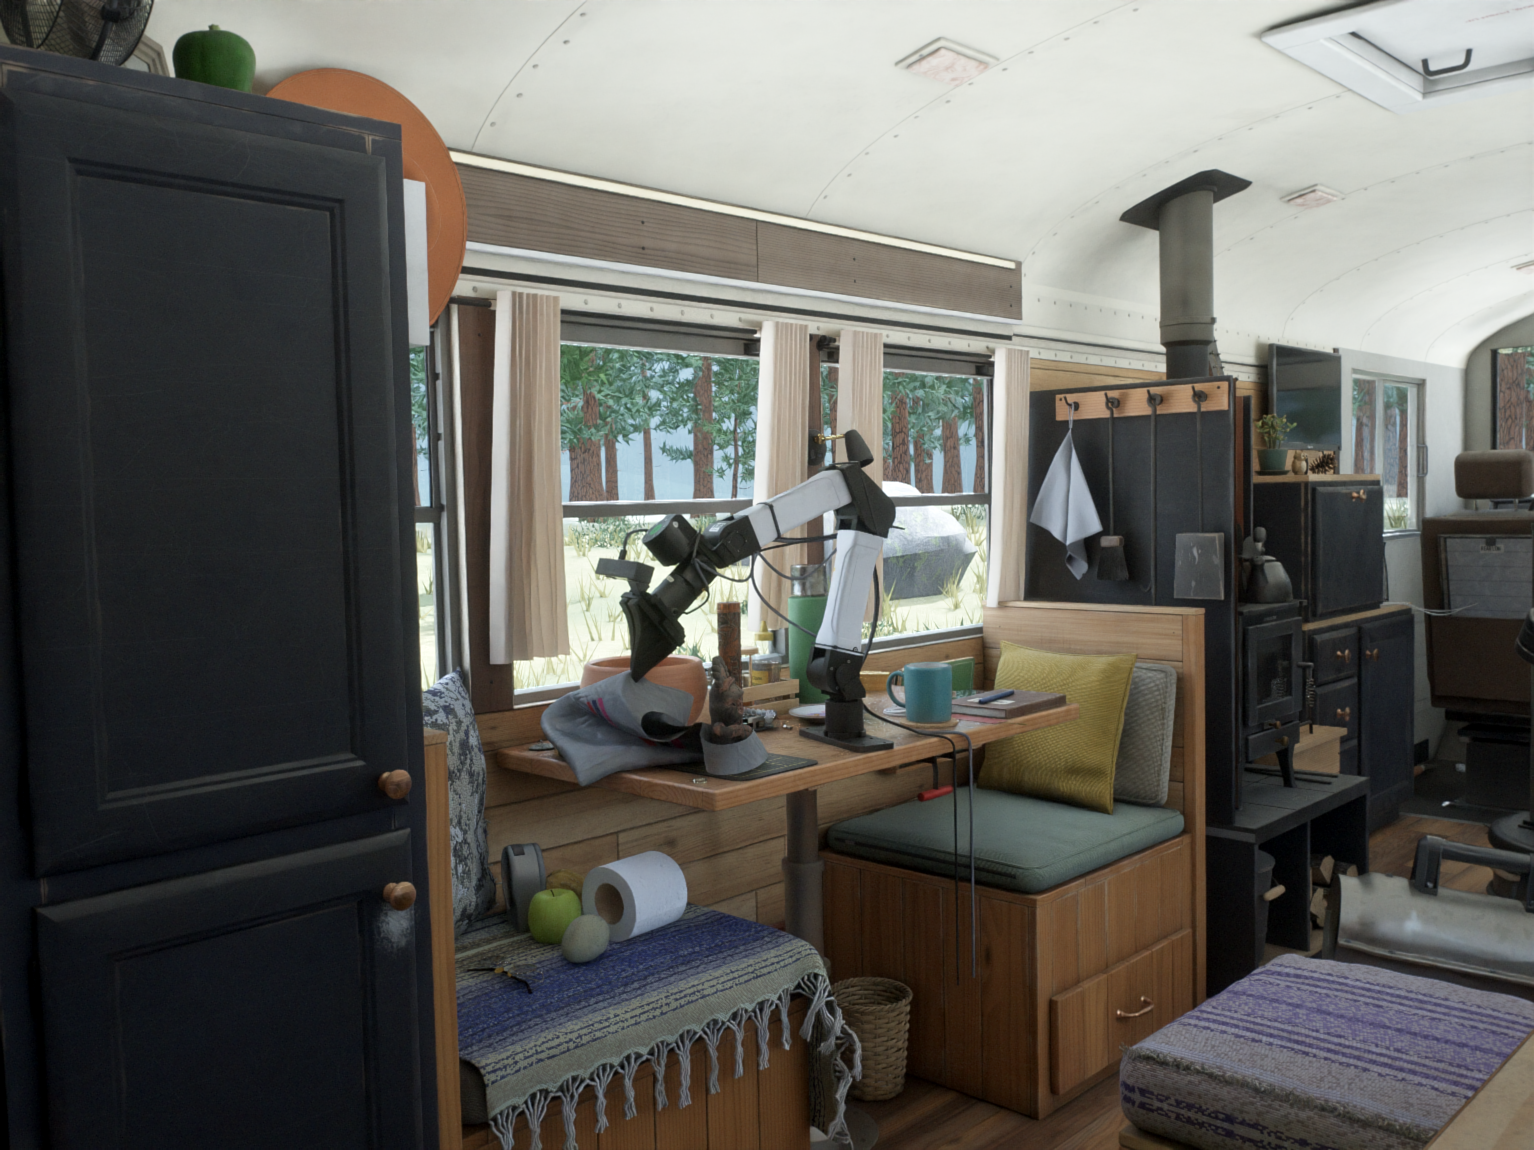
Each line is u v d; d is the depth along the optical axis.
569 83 2.078
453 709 1.980
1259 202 3.396
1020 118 2.594
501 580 2.150
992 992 2.484
